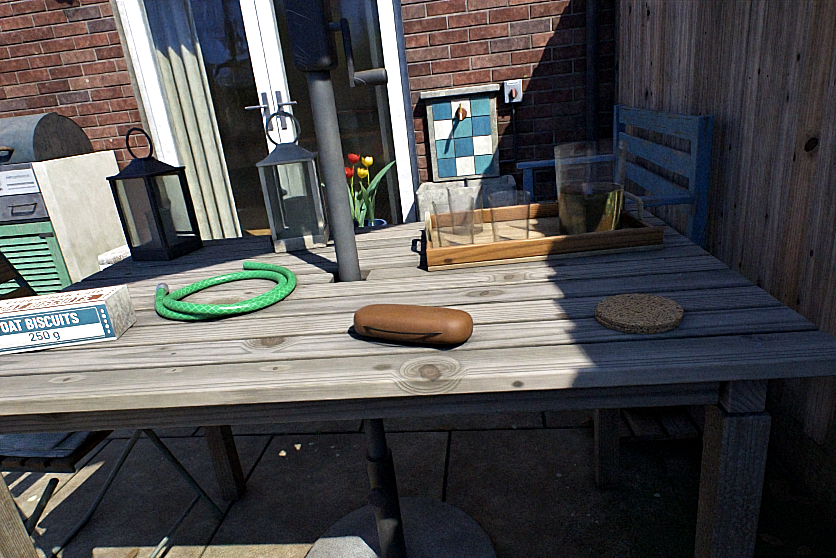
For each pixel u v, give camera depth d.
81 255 3.069
